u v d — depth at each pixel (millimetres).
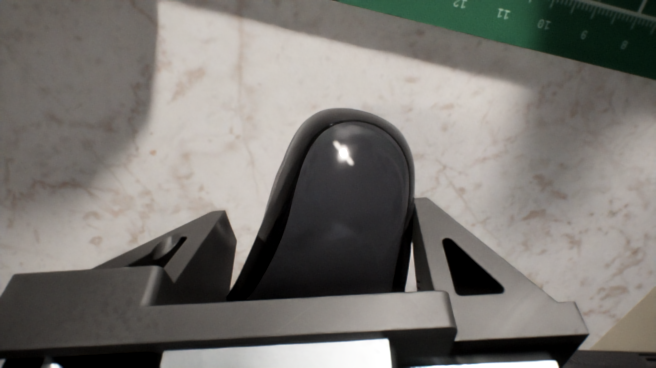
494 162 141
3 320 79
